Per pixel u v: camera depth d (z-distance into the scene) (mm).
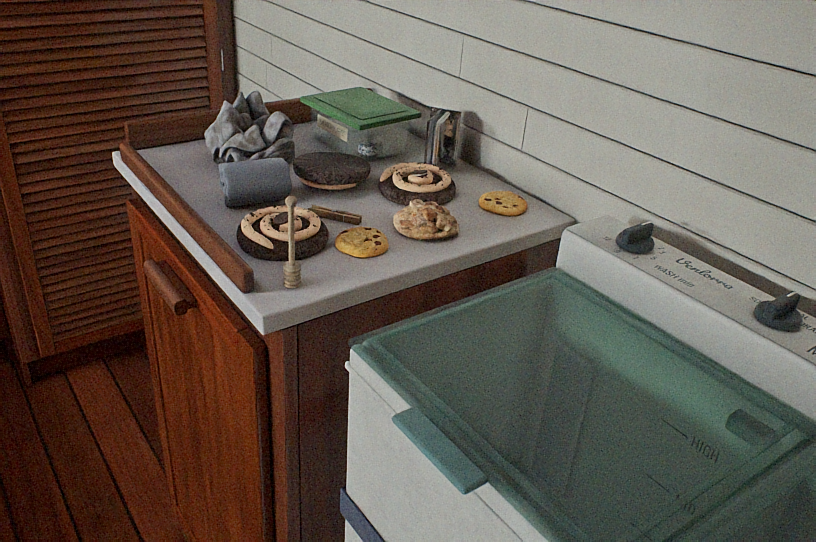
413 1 1187
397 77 1277
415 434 608
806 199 739
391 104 1173
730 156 796
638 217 920
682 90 824
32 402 1872
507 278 971
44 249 1754
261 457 897
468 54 1108
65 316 1860
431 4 1151
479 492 596
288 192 984
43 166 1662
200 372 1037
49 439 1762
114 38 1632
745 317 705
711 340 724
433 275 881
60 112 1631
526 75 1019
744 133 776
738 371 708
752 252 803
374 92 1231
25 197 1672
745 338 692
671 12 812
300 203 998
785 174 751
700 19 786
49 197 1699
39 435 1775
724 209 818
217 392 989
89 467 1691
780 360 668
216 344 936
